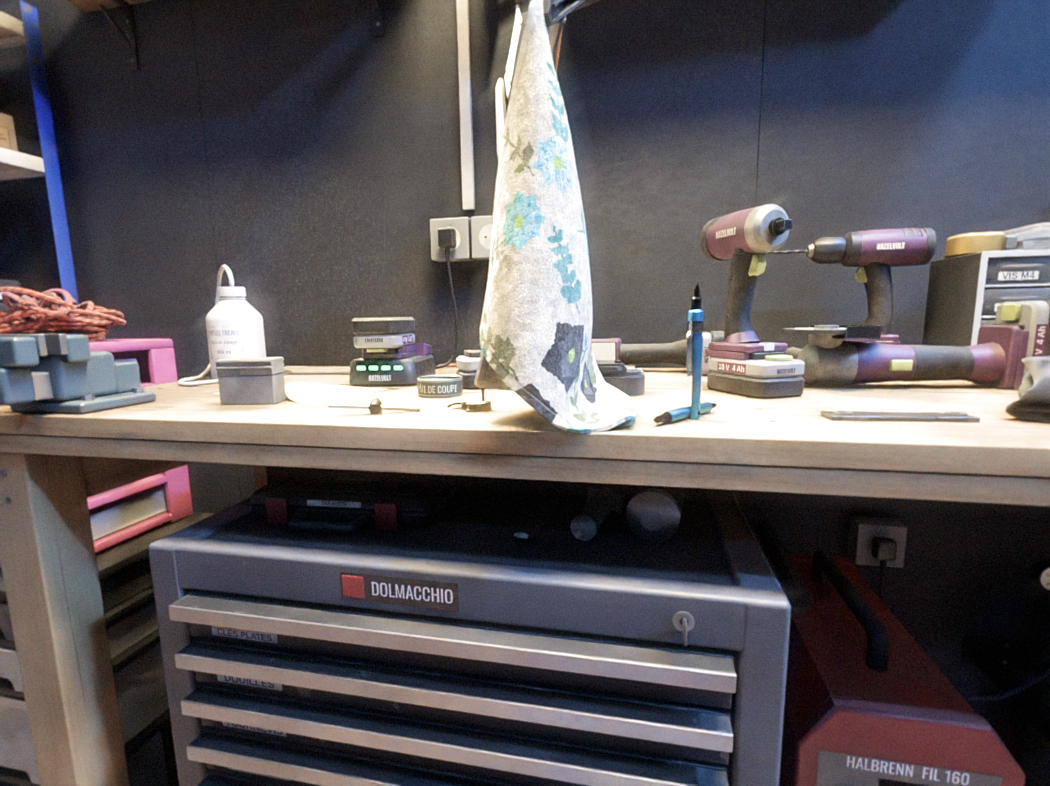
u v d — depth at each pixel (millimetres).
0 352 574
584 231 513
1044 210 932
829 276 1021
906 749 564
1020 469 419
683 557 570
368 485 701
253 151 1240
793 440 452
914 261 886
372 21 1134
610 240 1098
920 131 953
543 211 478
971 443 428
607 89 1054
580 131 1077
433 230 1129
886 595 1089
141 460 826
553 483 831
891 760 569
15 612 708
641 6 1019
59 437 631
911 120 954
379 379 848
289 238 1254
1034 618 1036
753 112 1006
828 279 1022
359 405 600
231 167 1258
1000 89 919
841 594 729
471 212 1151
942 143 949
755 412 577
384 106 1156
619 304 1114
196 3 1213
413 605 547
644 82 1038
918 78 942
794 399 663
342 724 568
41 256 1419
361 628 540
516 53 764
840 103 973
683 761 513
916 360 725
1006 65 912
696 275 1072
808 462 452
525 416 575
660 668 474
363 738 558
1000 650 1053
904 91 949
